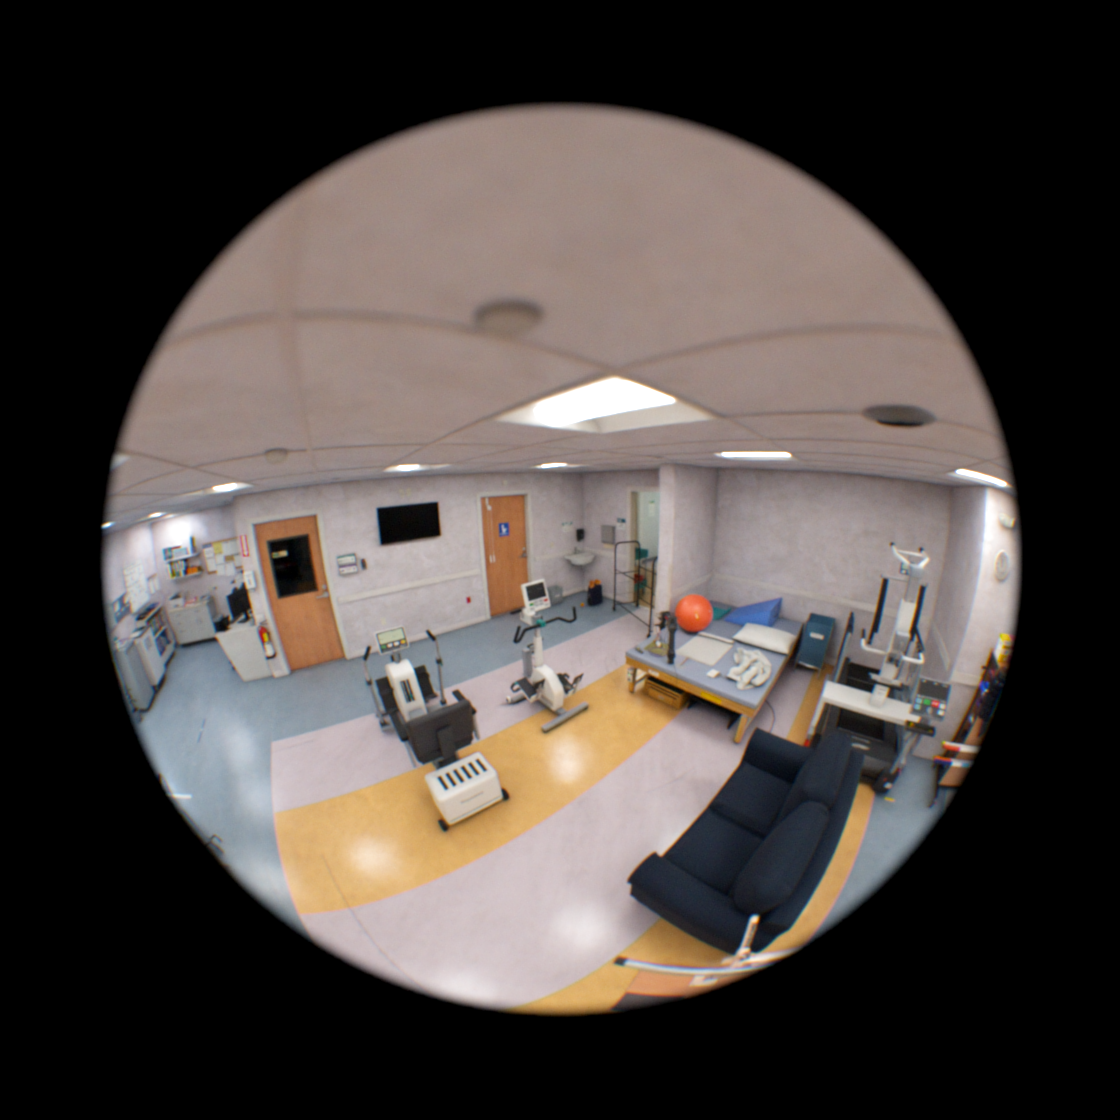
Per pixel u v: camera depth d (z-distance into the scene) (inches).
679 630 145.61
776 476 142.51
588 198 6.29
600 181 5.41
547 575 243.71
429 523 175.82
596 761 95.41
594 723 114.56
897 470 68.80
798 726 96.01
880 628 109.03
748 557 162.40
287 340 11.47
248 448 32.98
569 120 2.59
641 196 5.97
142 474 19.55
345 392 23.02
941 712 40.01
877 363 13.37
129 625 68.94
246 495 110.51
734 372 22.43
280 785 67.12
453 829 68.07
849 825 48.14
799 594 141.72
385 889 45.02
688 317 14.47
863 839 40.55
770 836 37.27
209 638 149.74
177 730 63.68
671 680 114.17
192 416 14.75
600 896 49.36
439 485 178.90
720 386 26.69
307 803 64.44
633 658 127.04
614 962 18.20
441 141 2.90
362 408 28.97
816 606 135.59
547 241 8.73
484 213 6.79
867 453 51.43
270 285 6.67
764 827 47.67
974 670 41.83
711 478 163.75
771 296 10.59
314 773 77.39
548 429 53.51
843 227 3.86
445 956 29.73
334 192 3.50
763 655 108.58
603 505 239.63
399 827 65.63
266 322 8.94
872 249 3.97
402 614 175.65
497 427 49.22
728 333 15.66
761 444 62.53
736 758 88.41
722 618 155.02
